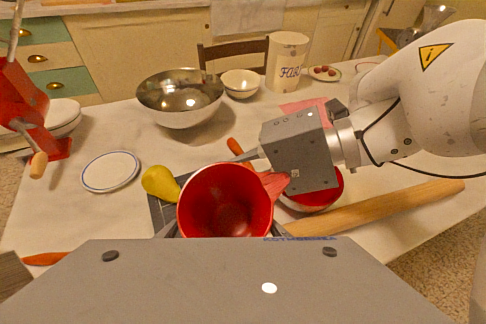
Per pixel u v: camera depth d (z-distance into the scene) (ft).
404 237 1.423
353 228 1.455
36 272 1.213
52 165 1.751
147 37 4.785
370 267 0.274
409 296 0.224
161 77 2.142
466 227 4.310
